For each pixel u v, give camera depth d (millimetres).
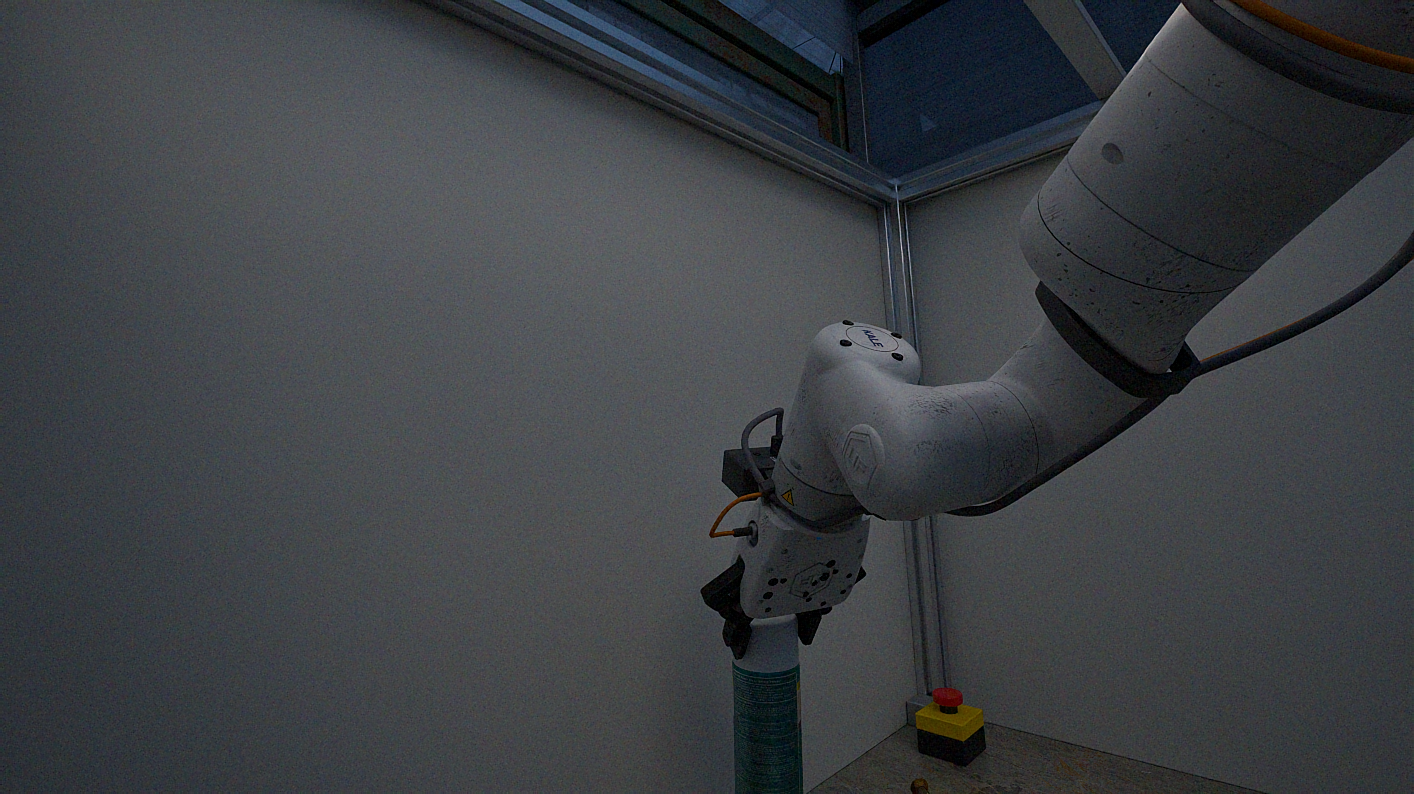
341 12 504
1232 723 767
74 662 363
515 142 603
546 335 604
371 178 507
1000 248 976
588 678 597
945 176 1001
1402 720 669
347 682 458
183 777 391
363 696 464
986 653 975
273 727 425
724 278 792
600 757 597
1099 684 867
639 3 956
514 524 561
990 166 951
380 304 501
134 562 385
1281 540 740
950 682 1010
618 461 648
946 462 336
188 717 395
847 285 994
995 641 966
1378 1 174
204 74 436
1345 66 184
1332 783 705
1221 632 776
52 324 372
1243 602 763
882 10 1256
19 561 353
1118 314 251
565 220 633
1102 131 241
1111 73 791
